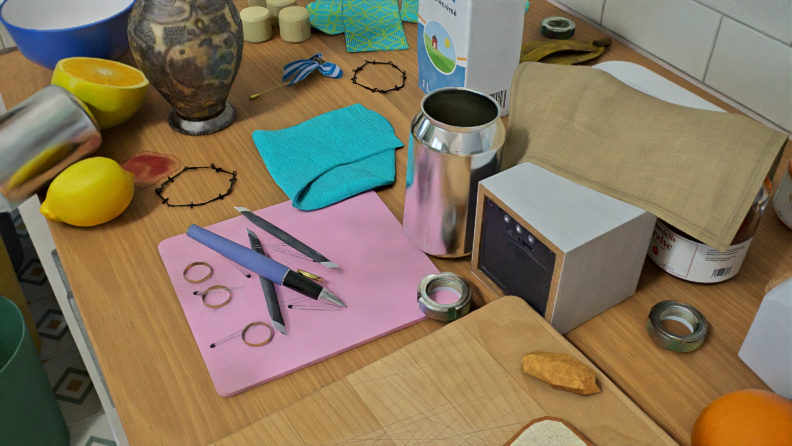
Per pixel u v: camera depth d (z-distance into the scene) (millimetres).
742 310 516
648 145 503
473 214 522
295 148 655
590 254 458
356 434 416
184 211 599
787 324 437
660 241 531
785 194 572
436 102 531
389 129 682
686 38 747
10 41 806
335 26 844
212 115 683
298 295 522
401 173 637
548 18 835
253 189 621
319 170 627
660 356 486
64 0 782
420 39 707
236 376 469
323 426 420
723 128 492
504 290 519
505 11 629
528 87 568
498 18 630
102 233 579
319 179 620
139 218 593
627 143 512
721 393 463
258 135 663
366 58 792
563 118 531
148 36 606
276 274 510
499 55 655
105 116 653
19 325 1339
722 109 685
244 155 658
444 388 440
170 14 600
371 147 658
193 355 487
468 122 546
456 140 485
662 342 486
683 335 482
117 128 691
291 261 549
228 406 457
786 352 443
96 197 555
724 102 725
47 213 561
